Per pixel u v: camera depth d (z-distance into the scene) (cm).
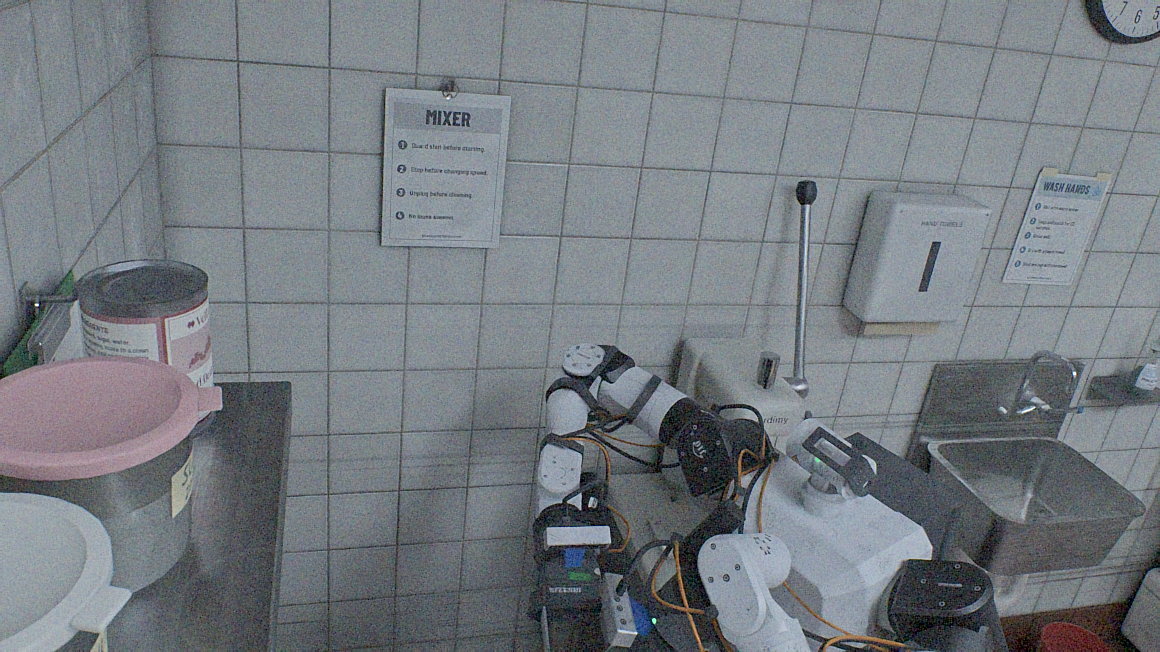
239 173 157.9
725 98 175.9
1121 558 274.8
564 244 180.2
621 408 149.6
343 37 152.9
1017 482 239.1
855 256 197.8
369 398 183.5
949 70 186.3
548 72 164.7
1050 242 212.5
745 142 181.1
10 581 37.5
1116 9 187.2
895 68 182.8
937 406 222.7
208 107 152.0
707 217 186.1
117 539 49.2
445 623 214.3
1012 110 194.5
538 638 224.3
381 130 161.2
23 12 84.4
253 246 164.0
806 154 185.9
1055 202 207.8
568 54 164.2
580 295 186.1
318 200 163.6
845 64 179.5
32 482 50.4
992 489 237.4
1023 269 213.9
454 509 200.8
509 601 216.6
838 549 114.9
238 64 150.3
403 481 194.1
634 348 195.1
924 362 218.8
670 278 190.0
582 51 164.7
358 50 154.4
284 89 154.0
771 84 177.2
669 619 101.7
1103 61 195.3
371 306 175.1
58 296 86.0
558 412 146.8
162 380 54.0
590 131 171.6
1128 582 281.3
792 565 117.1
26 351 81.4
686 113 175.1
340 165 162.0
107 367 54.6
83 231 106.2
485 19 157.8
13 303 82.5
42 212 90.8
